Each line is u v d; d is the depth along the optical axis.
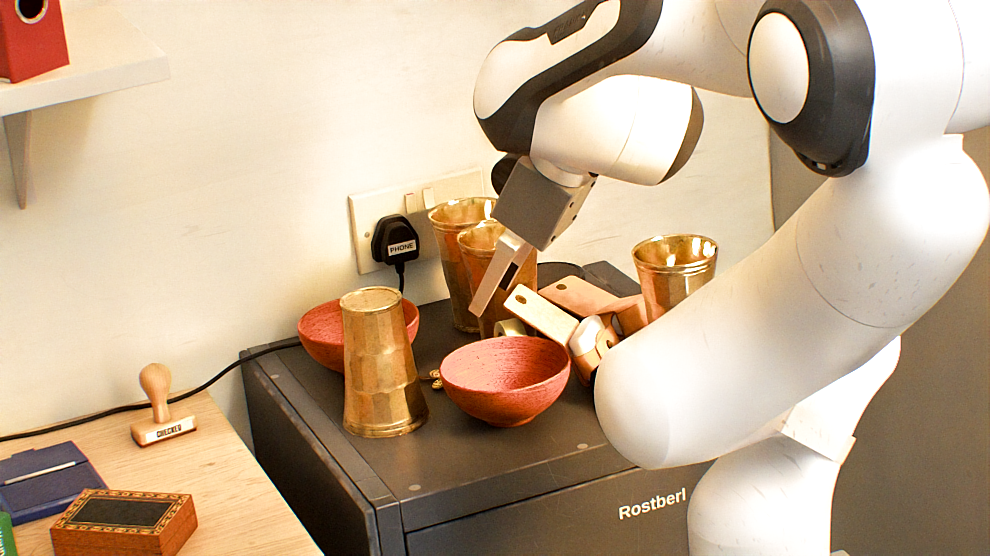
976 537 1.983
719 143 2.189
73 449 1.903
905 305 1.268
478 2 2.024
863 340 1.312
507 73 1.532
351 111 2.009
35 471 1.859
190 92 1.936
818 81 1.169
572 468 1.755
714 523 1.497
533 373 1.855
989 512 1.949
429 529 1.720
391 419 1.811
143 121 1.927
